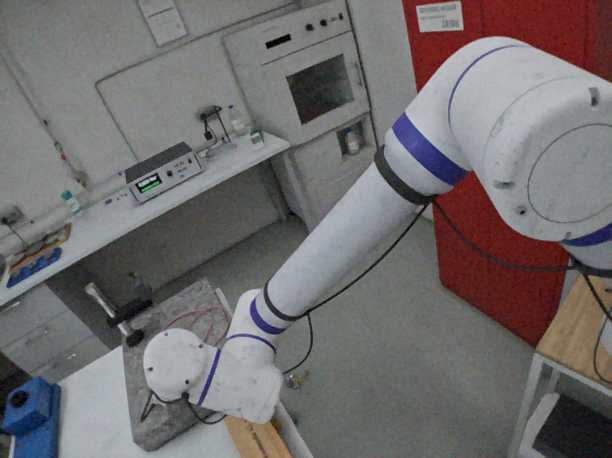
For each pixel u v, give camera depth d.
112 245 2.606
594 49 0.750
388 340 1.879
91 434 0.863
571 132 0.197
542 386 1.419
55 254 1.901
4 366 2.528
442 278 2.005
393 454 1.412
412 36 1.265
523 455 1.124
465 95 0.294
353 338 1.961
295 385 1.832
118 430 0.853
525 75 0.231
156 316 1.065
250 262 2.838
